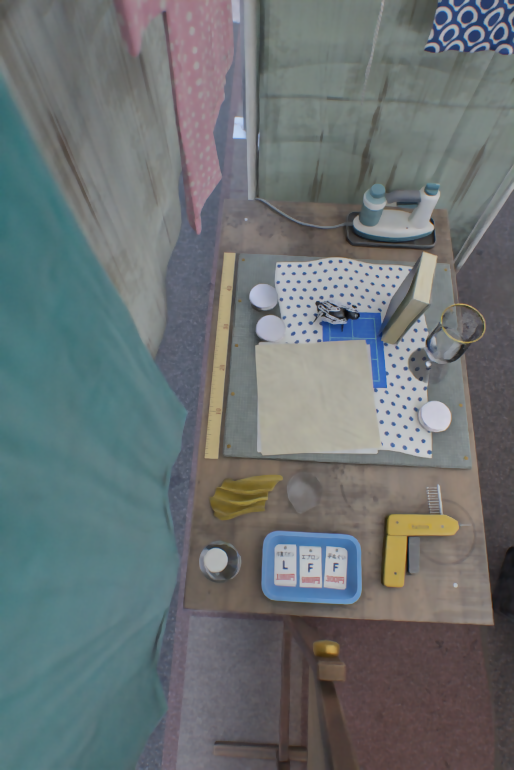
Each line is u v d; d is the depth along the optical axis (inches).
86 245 8.10
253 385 38.98
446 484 36.55
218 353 40.42
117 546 9.21
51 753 7.64
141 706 13.72
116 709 11.53
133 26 10.79
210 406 38.68
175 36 14.44
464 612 33.24
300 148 48.64
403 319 36.46
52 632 6.88
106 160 24.76
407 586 33.87
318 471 36.90
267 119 45.55
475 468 37.00
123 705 12.16
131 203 30.25
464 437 37.43
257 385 38.90
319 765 21.93
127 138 29.96
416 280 34.49
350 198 54.65
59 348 7.90
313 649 24.69
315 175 51.82
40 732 7.24
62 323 7.88
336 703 20.76
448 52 38.65
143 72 30.18
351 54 39.24
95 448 9.89
